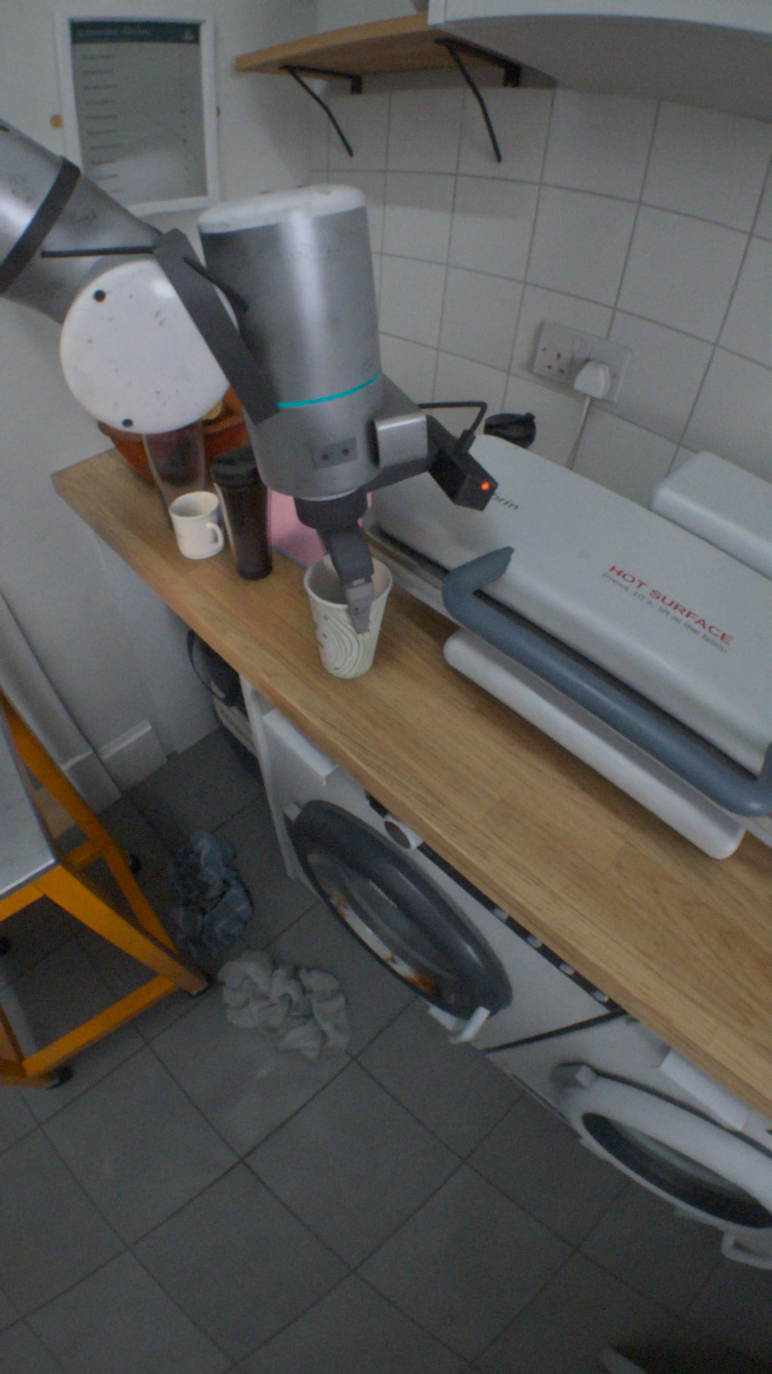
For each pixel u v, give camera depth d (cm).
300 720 53.7
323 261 24.2
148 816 139.4
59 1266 65.6
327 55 48.3
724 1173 42.5
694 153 42.0
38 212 22.8
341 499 38.8
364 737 50.7
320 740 52.6
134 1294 64.7
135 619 114.5
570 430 78.2
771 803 27.4
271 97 63.7
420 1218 81.2
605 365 66.7
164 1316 62.5
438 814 45.8
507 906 43.0
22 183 21.3
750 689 34.8
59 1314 58.1
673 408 64.6
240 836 137.7
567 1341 61.0
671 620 39.1
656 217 50.4
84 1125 87.7
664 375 62.8
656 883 41.9
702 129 39.4
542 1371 56.7
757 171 38.8
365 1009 111.1
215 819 140.4
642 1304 64.8
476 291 74.6
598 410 72.9
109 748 131.7
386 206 74.6
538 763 49.6
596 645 39.6
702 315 54.4
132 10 39.6
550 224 60.1
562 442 80.4
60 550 93.2
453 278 75.7
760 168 38.3
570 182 54.3
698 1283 66.0
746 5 15.5
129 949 72.4
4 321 62.0
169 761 151.2
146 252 22.0
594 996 50.6
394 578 52.9
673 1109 50.1
